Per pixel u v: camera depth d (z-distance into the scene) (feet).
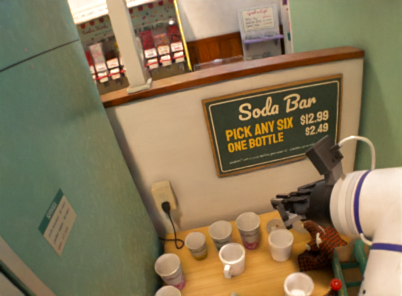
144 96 2.718
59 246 1.382
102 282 1.763
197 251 3.019
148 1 7.817
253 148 3.155
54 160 1.546
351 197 1.011
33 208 1.240
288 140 3.141
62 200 1.539
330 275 2.598
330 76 2.758
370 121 2.981
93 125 2.265
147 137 2.997
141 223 3.030
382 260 0.768
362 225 0.956
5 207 1.033
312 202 1.260
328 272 2.636
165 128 2.961
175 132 2.998
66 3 1.994
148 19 8.996
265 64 2.680
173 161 3.195
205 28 9.579
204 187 3.442
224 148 3.118
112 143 2.662
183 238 3.541
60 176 1.580
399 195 0.814
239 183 3.462
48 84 1.606
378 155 2.942
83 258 1.610
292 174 3.472
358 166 3.500
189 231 3.633
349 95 2.938
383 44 2.361
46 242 1.276
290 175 3.478
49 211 1.375
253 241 3.047
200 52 9.981
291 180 3.525
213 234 3.219
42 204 1.327
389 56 2.323
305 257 2.786
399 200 0.808
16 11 1.284
